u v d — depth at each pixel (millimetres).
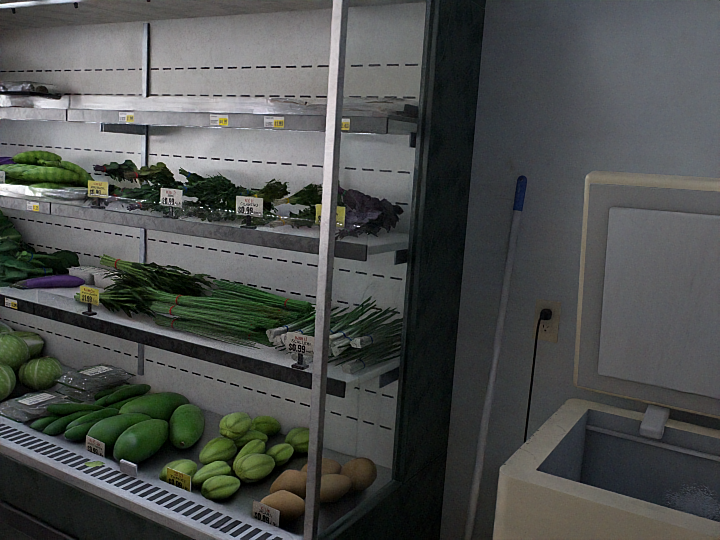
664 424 1628
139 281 2310
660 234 1541
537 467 1353
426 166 1756
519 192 1914
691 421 1771
